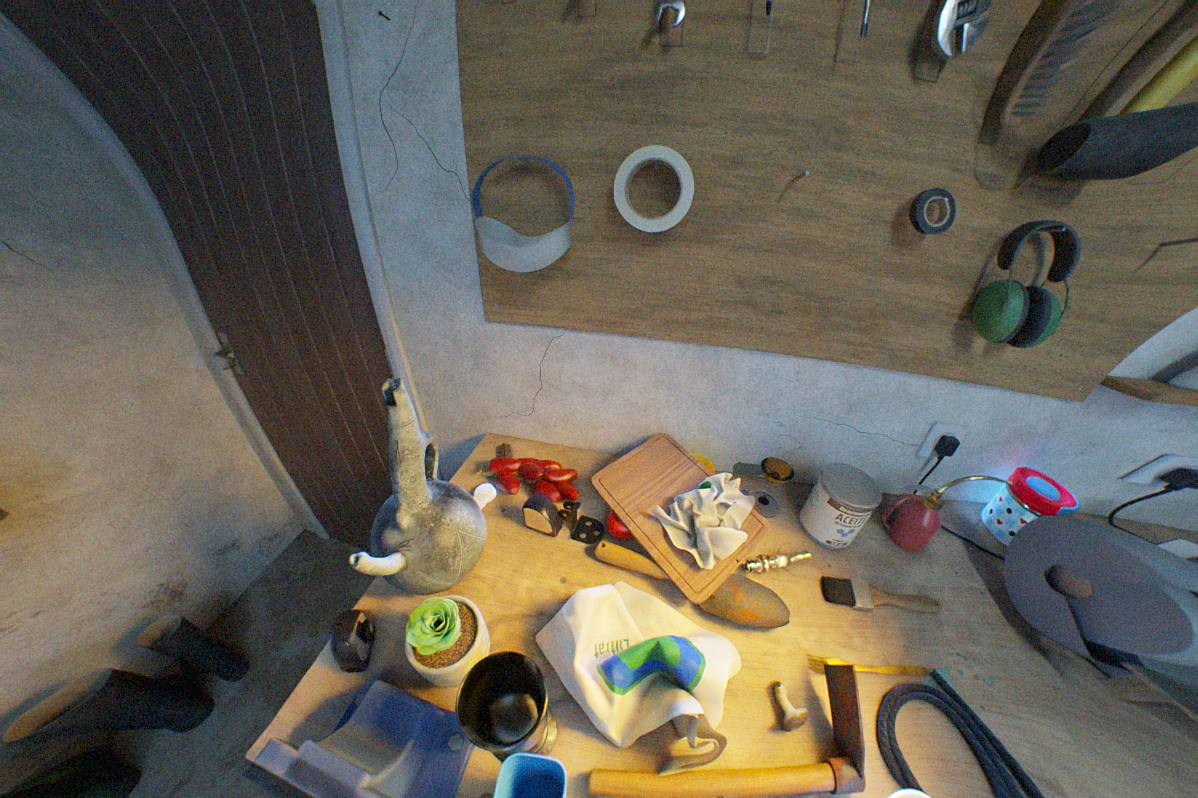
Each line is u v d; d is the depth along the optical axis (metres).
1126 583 0.308
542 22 0.397
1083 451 0.529
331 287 0.720
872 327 0.514
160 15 0.474
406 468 0.410
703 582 0.481
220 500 1.085
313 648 1.043
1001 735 0.303
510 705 0.319
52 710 0.636
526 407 0.771
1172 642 0.286
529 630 0.449
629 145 0.462
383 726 0.281
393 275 0.668
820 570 0.533
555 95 0.445
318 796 0.199
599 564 0.545
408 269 0.654
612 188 0.497
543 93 0.446
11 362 0.621
